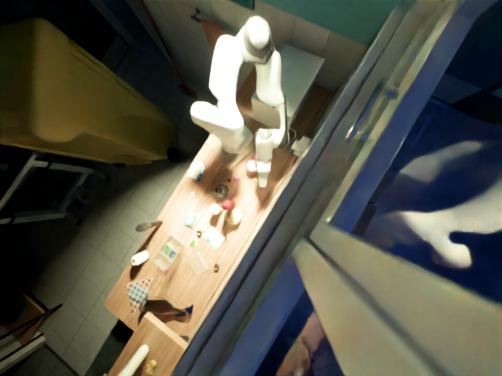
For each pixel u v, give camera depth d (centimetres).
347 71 86.6
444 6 28.9
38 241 211.6
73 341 193.9
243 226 98.6
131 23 230.8
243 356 28.0
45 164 160.2
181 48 157.9
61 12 160.3
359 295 12.2
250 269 34.0
